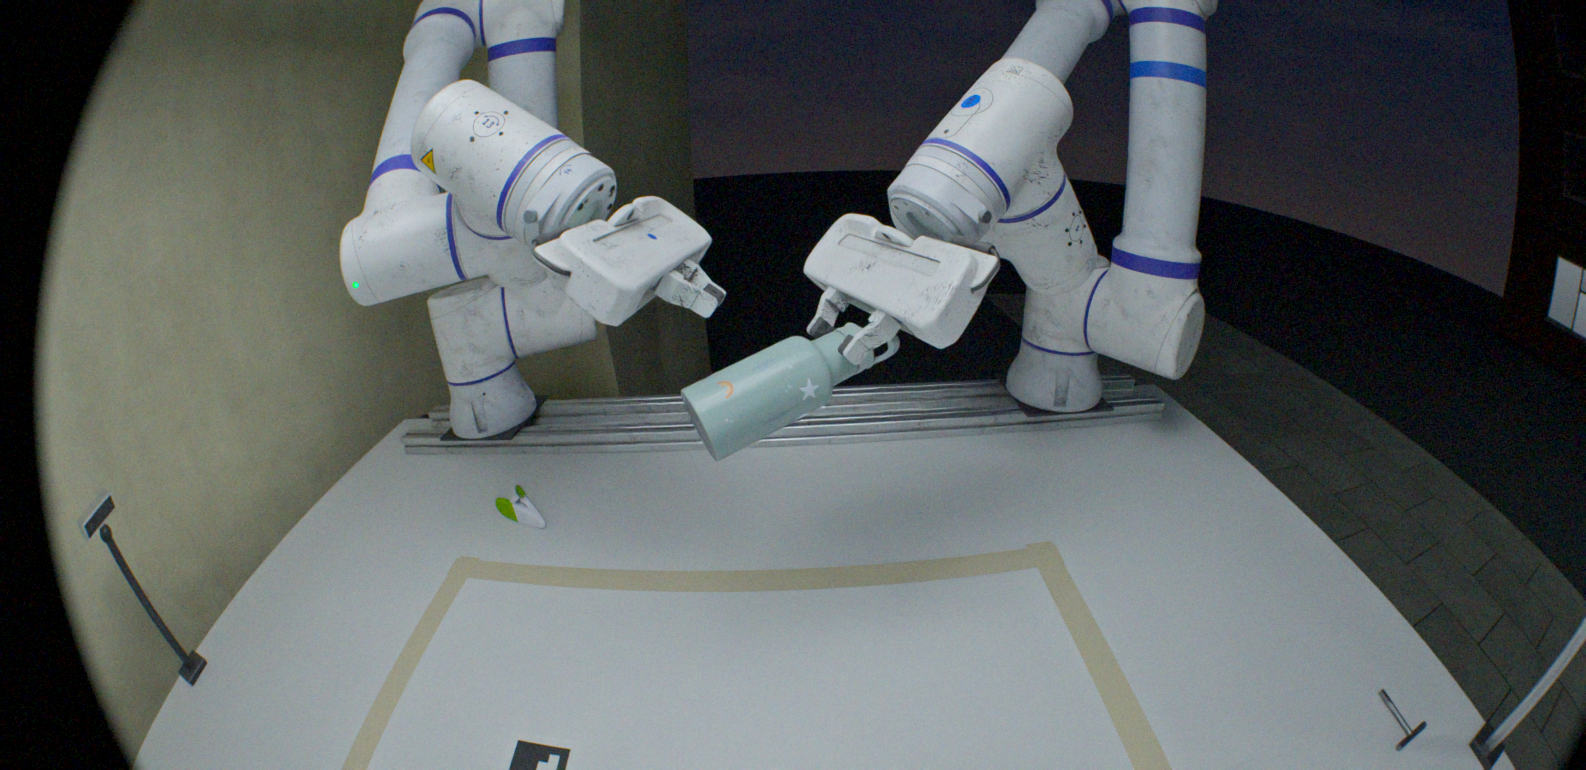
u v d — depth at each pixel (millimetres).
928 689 494
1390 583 1297
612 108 1532
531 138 346
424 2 520
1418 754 234
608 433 914
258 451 621
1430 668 324
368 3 741
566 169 356
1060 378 946
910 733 445
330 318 872
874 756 422
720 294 431
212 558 438
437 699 412
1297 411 2708
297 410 756
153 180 261
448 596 563
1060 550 679
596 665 505
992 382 1095
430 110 313
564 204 355
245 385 591
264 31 431
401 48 948
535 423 1022
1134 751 389
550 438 906
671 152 2330
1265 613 511
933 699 481
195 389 445
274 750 244
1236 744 361
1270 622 496
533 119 360
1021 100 411
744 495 817
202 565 406
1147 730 408
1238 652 469
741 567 670
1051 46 615
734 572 660
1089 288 846
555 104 762
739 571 662
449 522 708
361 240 362
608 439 917
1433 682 303
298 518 722
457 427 866
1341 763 285
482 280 884
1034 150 426
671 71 2215
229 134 441
